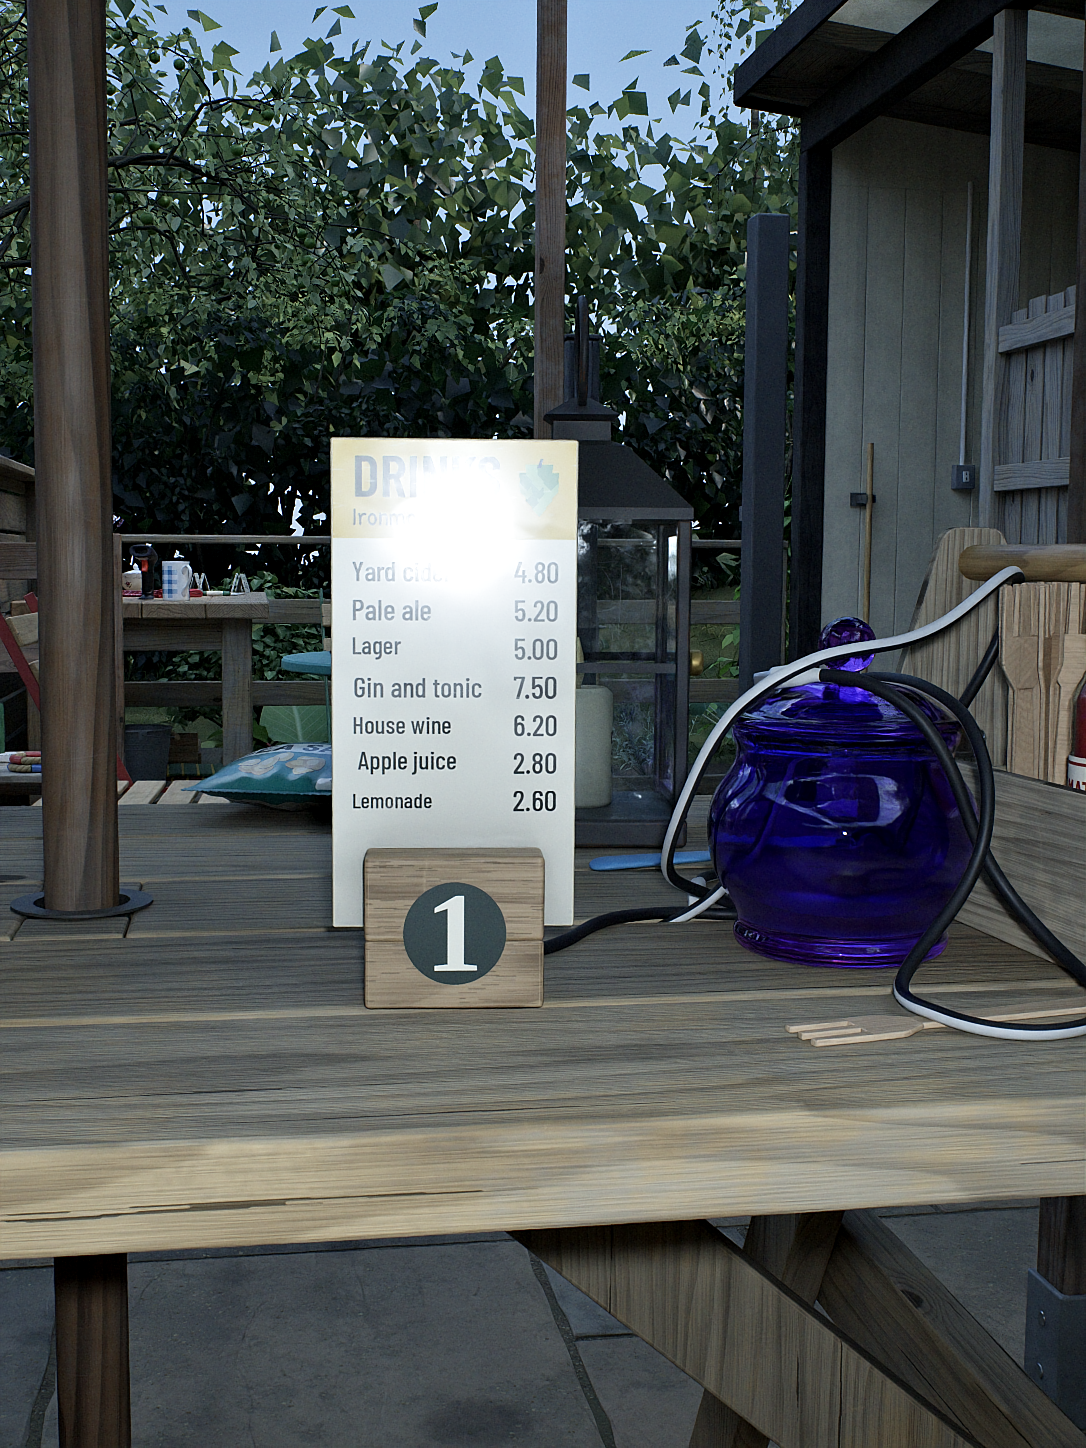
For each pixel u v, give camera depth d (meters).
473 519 0.669
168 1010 0.661
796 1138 0.543
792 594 6.282
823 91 6.074
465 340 11.061
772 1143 0.542
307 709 7.403
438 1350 1.936
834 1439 0.941
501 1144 0.527
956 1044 0.621
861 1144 0.547
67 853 0.836
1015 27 4.494
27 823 1.122
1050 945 0.700
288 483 10.621
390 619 0.671
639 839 1.039
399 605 0.671
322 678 7.838
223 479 11.199
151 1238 0.511
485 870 0.659
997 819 0.793
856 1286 1.265
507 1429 1.761
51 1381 1.862
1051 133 6.235
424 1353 1.928
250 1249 2.218
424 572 0.670
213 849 1.029
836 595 6.260
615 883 0.928
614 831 1.038
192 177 9.048
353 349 11.008
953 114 6.164
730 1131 0.539
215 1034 0.627
